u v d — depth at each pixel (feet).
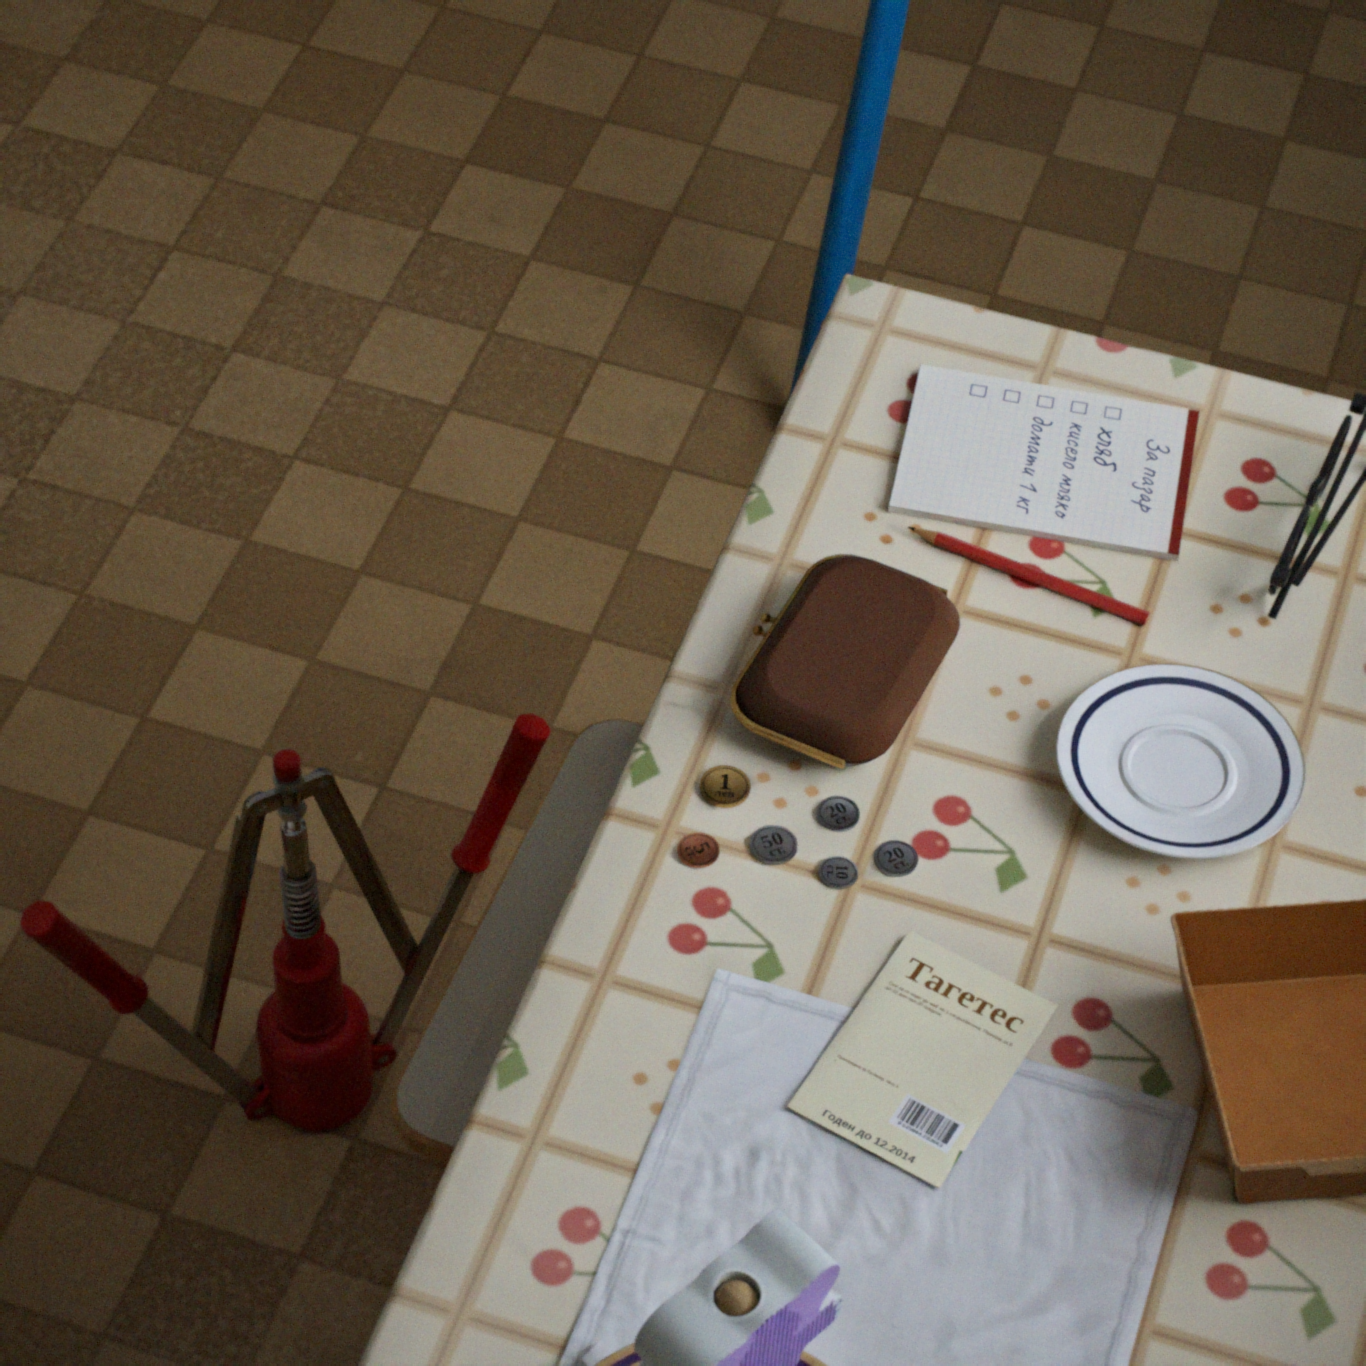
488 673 8.193
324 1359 6.937
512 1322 4.294
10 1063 7.389
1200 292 9.203
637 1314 4.305
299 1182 7.216
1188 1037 4.628
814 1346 4.284
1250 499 5.320
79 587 8.328
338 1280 7.061
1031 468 5.323
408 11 9.881
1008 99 9.719
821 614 4.991
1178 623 5.137
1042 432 5.377
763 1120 4.508
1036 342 5.540
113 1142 7.265
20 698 8.083
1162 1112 4.542
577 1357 4.254
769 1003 4.635
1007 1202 4.438
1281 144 9.630
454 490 8.598
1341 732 5.005
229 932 6.746
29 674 8.134
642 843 4.815
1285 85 9.807
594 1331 4.284
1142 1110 4.542
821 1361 4.194
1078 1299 4.345
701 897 4.755
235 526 8.485
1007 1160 4.481
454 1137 5.607
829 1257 3.675
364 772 7.973
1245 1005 4.663
